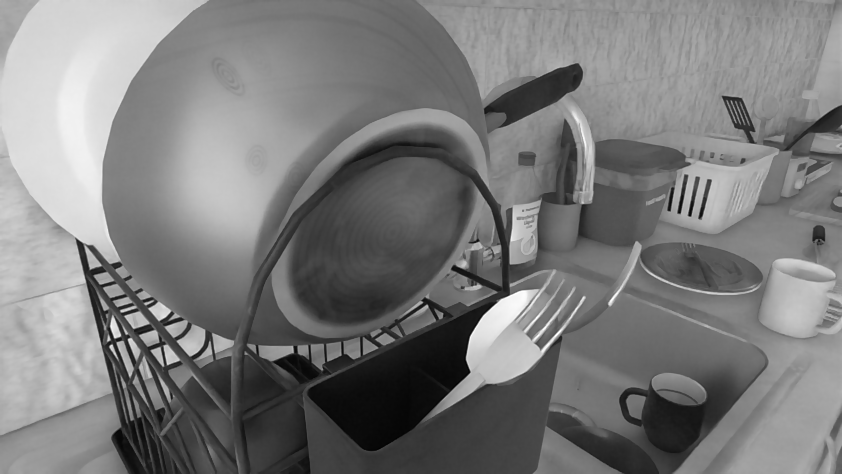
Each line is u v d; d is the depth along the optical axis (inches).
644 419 32.37
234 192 9.93
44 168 15.89
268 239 10.24
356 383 11.74
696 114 62.37
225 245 10.32
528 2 37.67
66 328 23.55
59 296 23.01
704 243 44.82
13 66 14.78
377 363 12.01
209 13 10.25
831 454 29.45
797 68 82.93
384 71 10.64
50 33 14.99
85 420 24.09
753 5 64.51
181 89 9.84
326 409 11.36
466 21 34.26
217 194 9.96
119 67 15.77
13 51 14.69
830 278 31.38
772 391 26.81
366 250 12.17
